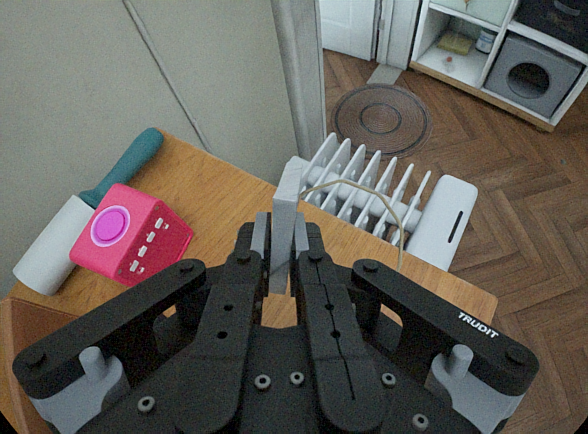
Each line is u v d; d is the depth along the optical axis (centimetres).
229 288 8.4
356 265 10.5
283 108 76.1
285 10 55.4
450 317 8.2
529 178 128.3
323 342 6.8
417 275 28.6
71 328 7.3
